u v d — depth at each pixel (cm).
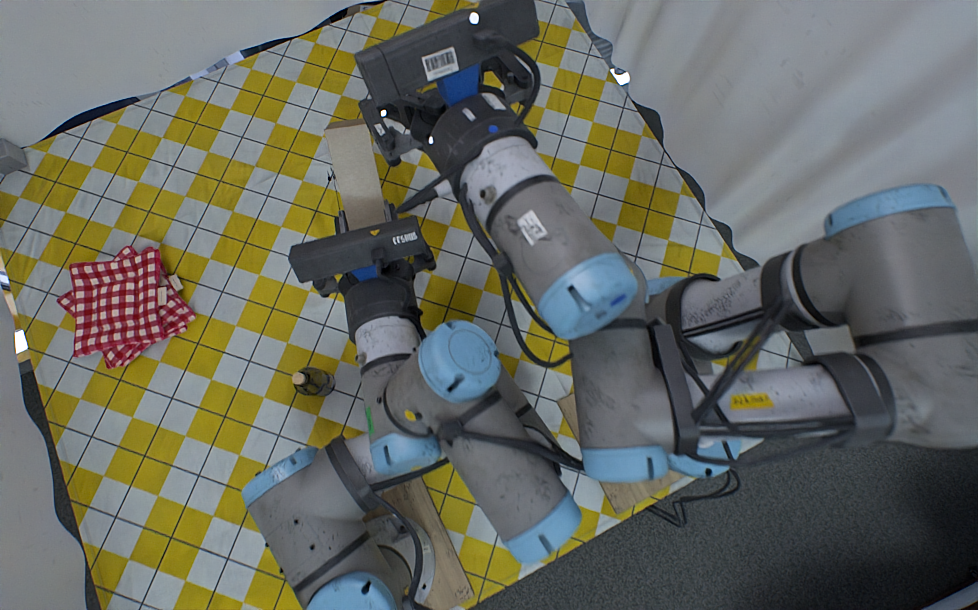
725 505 151.5
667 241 76.3
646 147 80.3
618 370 34.1
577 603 144.8
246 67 83.8
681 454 33.7
